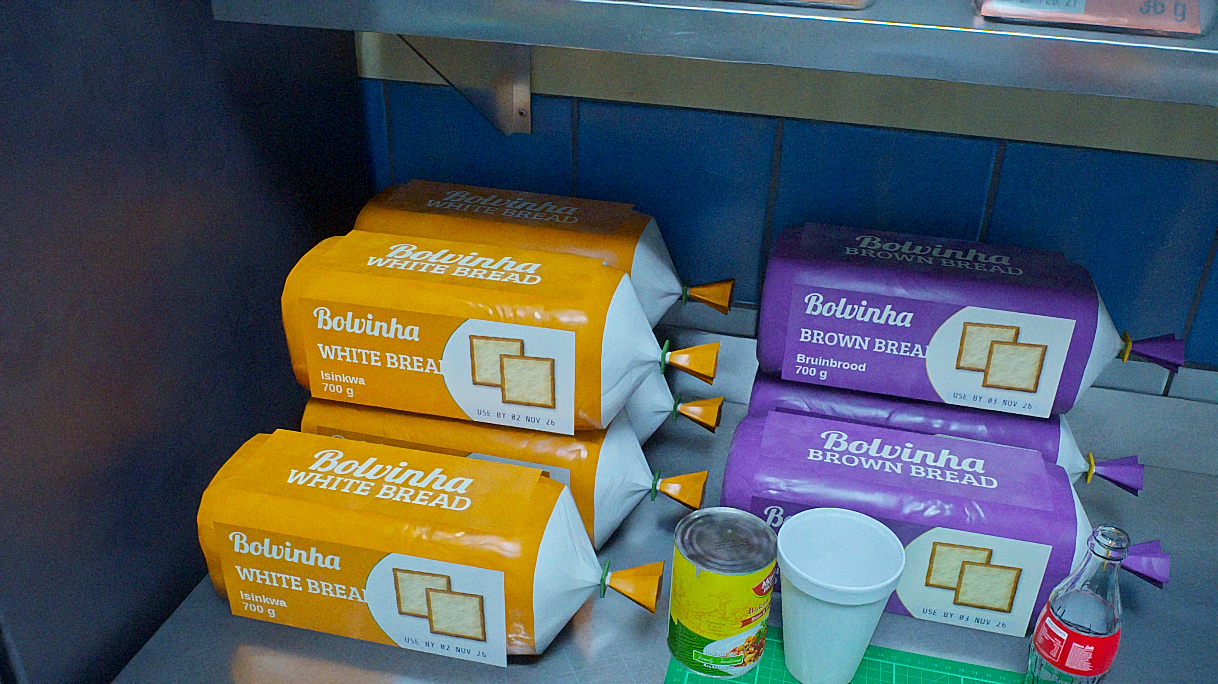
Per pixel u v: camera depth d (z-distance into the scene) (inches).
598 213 35.65
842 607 26.71
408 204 35.92
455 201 36.31
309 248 37.71
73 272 25.95
